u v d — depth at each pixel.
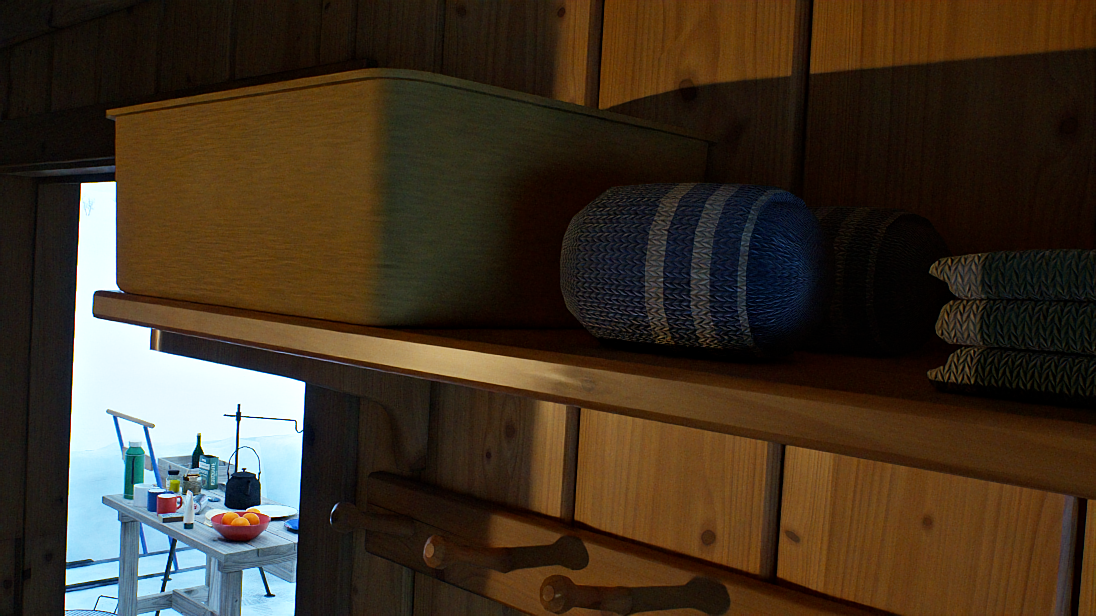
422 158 0.495
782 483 0.651
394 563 0.904
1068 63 0.526
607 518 0.736
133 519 4.623
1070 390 0.314
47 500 1.704
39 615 1.705
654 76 0.714
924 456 0.306
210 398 9.677
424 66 0.887
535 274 0.556
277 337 0.553
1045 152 0.533
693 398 0.364
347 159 0.507
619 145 0.593
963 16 0.565
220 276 0.596
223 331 0.593
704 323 0.409
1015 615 0.540
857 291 0.484
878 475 0.595
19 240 1.648
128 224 0.680
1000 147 0.550
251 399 9.887
